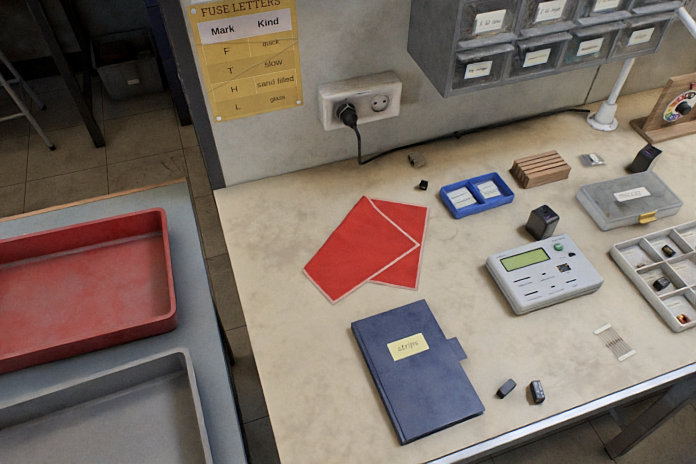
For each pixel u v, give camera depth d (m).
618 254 0.945
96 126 2.294
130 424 0.804
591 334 0.864
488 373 0.819
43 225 1.066
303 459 0.735
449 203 1.033
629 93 1.297
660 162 1.133
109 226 1.006
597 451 1.520
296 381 0.810
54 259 1.007
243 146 1.024
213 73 0.888
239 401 1.613
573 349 0.846
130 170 2.275
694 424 1.571
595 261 0.960
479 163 1.130
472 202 1.046
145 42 2.697
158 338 0.901
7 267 0.994
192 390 0.779
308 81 0.964
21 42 2.563
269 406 0.784
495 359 0.834
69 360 0.875
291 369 0.822
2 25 2.482
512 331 0.867
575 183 1.091
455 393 0.781
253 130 1.004
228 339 1.750
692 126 1.194
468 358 0.835
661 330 0.869
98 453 0.776
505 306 0.898
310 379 0.812
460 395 0.779
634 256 0.964
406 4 0.915
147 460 0.770
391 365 0.809
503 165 1.126
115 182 2.227
